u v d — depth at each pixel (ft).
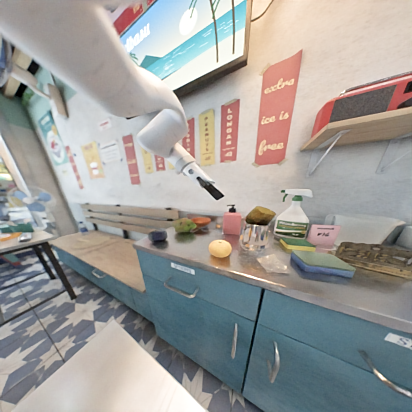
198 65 1.455
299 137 1.447
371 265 0.842
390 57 1.040
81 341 1.997
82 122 3.195
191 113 1.907
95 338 0.802
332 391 0.796
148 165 2.635
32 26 0.234
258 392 1.175
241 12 1.168
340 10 1.075
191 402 0.553
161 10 1.448
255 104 1.531
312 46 1.201
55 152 4.438
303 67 1.267
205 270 0.959
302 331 0.756
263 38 1.328
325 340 0.707
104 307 2.592
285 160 1.566
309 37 1.192
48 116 3.862
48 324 2.264
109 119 2.716
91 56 0.305
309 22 1.165
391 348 0.574
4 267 4.065
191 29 1.378
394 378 0.608
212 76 1.434
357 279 0.759
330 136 1.091
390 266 0.798
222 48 1.311
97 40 0.292
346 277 0.778
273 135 1.543
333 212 1.523
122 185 3.280
